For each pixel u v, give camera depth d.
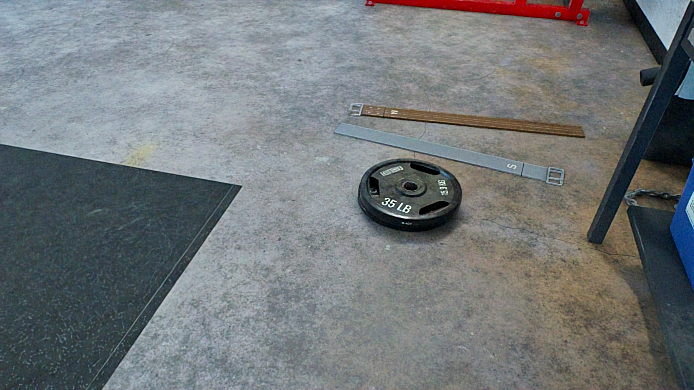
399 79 2.774
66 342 1.416
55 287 1.572
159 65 2.869
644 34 3.292
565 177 2.071
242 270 1.638
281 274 1.627
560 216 1.875
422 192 1.849
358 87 2.690
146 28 3.316
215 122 2.379
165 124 2.357
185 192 1.956
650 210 1.612
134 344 1.413
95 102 2.513
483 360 1.388
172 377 1.334
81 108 2.463
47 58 2.916
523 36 3.304
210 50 3.050
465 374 1.354
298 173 2.066
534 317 1.507
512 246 1.745
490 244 1.751
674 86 1.380
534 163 2.148
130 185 1.986
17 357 1.377
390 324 1.478
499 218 1.861
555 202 1.941
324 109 2.495
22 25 3.315
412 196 1.834
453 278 1.624
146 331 1.447
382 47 3.128
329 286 1.590
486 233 1.796
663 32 2.991
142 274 1.619
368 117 2.438
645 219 1.577
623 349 1.424
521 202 1.937
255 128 2.342
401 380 1.337
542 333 1.462
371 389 1.315
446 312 1.516
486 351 1.411
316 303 1.535
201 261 1.667
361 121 2.407
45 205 1.882
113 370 1.349
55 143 2.215
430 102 2.568
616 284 1.615
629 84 2.760
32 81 2.682
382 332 1.456
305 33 3.294
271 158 2.149
